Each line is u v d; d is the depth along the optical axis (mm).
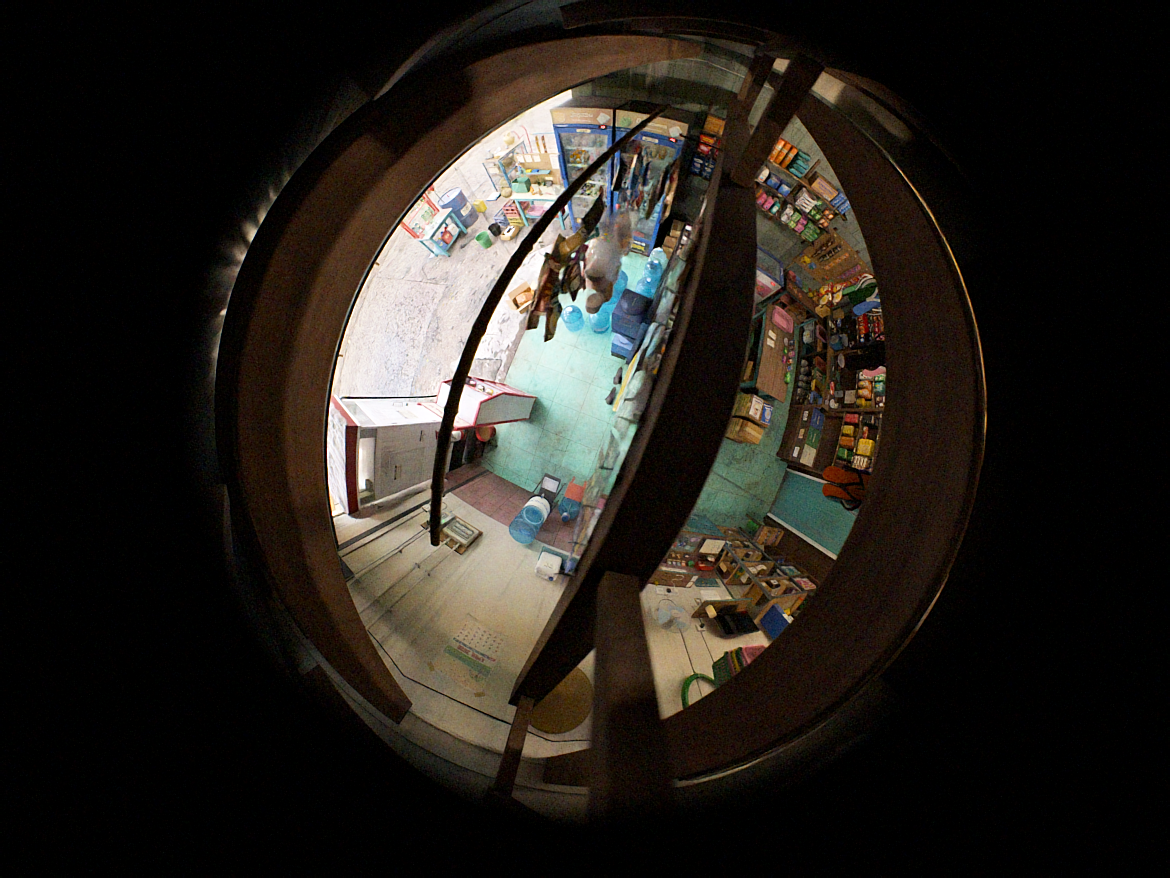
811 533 1758
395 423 1229
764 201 1356
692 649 802
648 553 292
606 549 292
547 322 791
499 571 1197
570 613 289
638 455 313
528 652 609
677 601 1391
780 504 2668
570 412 2855
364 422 922
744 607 1157
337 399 821
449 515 1425
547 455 2844
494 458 2842
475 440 2792
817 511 1844
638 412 909
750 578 1552
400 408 1532
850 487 375
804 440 2268
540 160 1640
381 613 339
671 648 821
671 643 871
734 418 2434
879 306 365
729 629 890
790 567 1637
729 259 302
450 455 2206
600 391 2861
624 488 312
